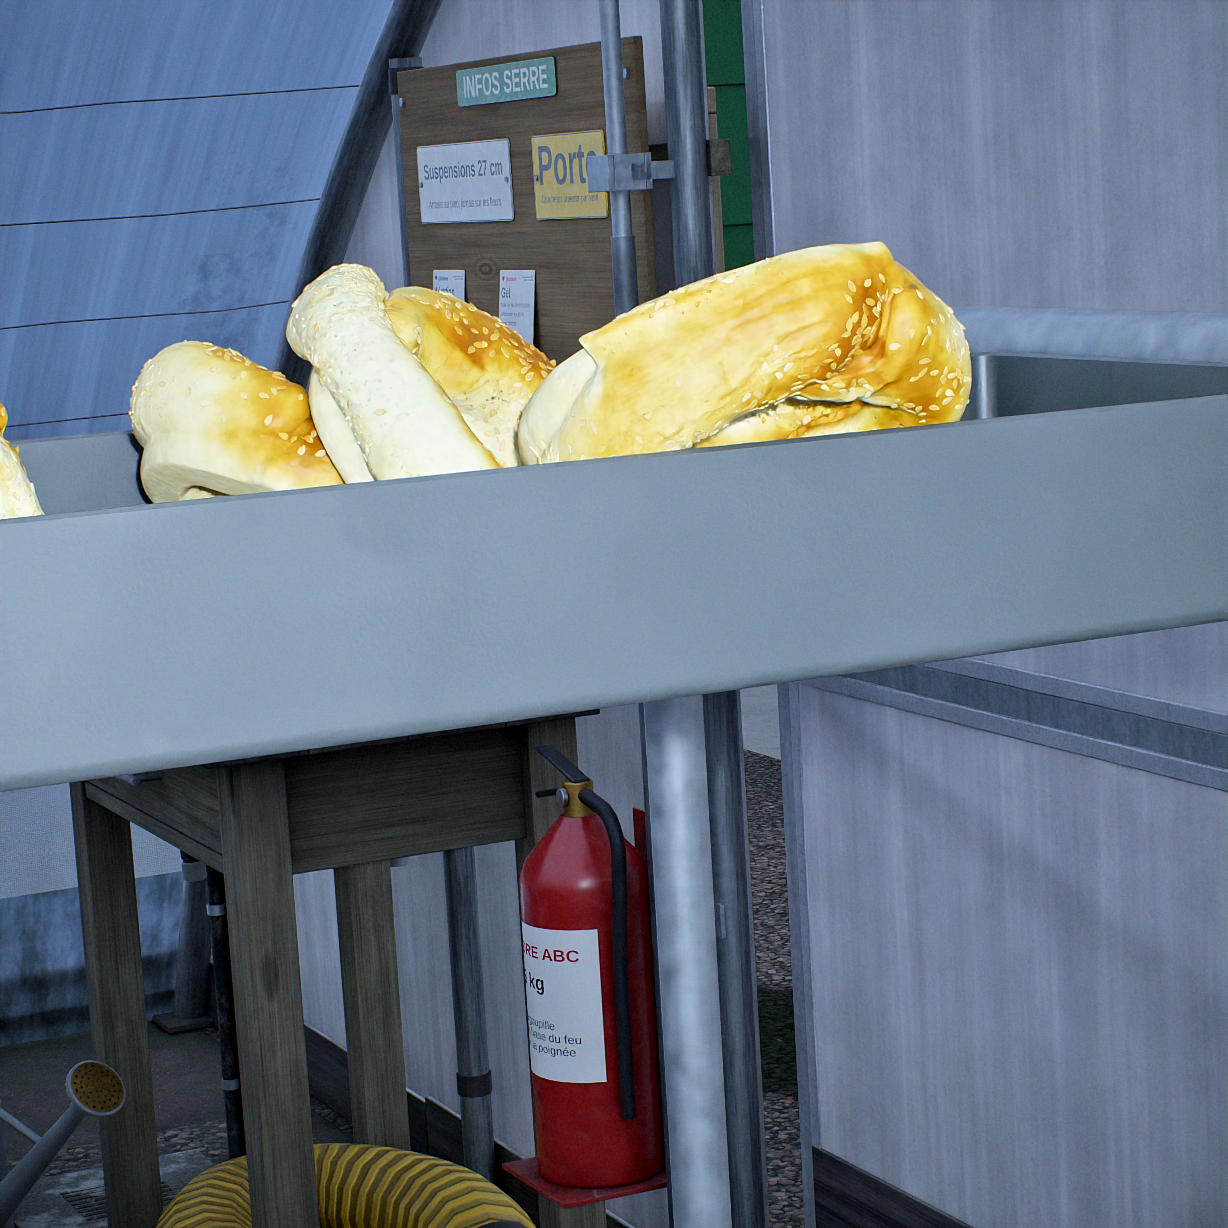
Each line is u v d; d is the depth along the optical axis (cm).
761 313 72.3
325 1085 499.1
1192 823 281.4
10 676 66.7
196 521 68.1
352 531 69.7
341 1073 491.1
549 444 75.0
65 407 460.3
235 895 360.1
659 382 72.7
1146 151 275.9
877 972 338.5
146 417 81.7
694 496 73.4
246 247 446.7
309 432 79.9
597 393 73.4
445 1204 405.2
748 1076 353.7
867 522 75.5
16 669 66.7
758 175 342.2
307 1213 365.6
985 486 76.9
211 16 400.3
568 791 356.0
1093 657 293.0
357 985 438.8
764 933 596.5
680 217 339.9
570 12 370.7
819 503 74.9
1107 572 78.7
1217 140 266.3
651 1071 358.5
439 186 396.7
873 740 333.4
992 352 102.7
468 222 390.1
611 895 352.2
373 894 438.3
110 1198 429.8
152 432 81.9
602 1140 355.6
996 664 308.7
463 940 427.0
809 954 352.1
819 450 74.7
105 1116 411.6
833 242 328.9
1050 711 300.8
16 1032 546.6
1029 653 303.1
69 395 458.6
